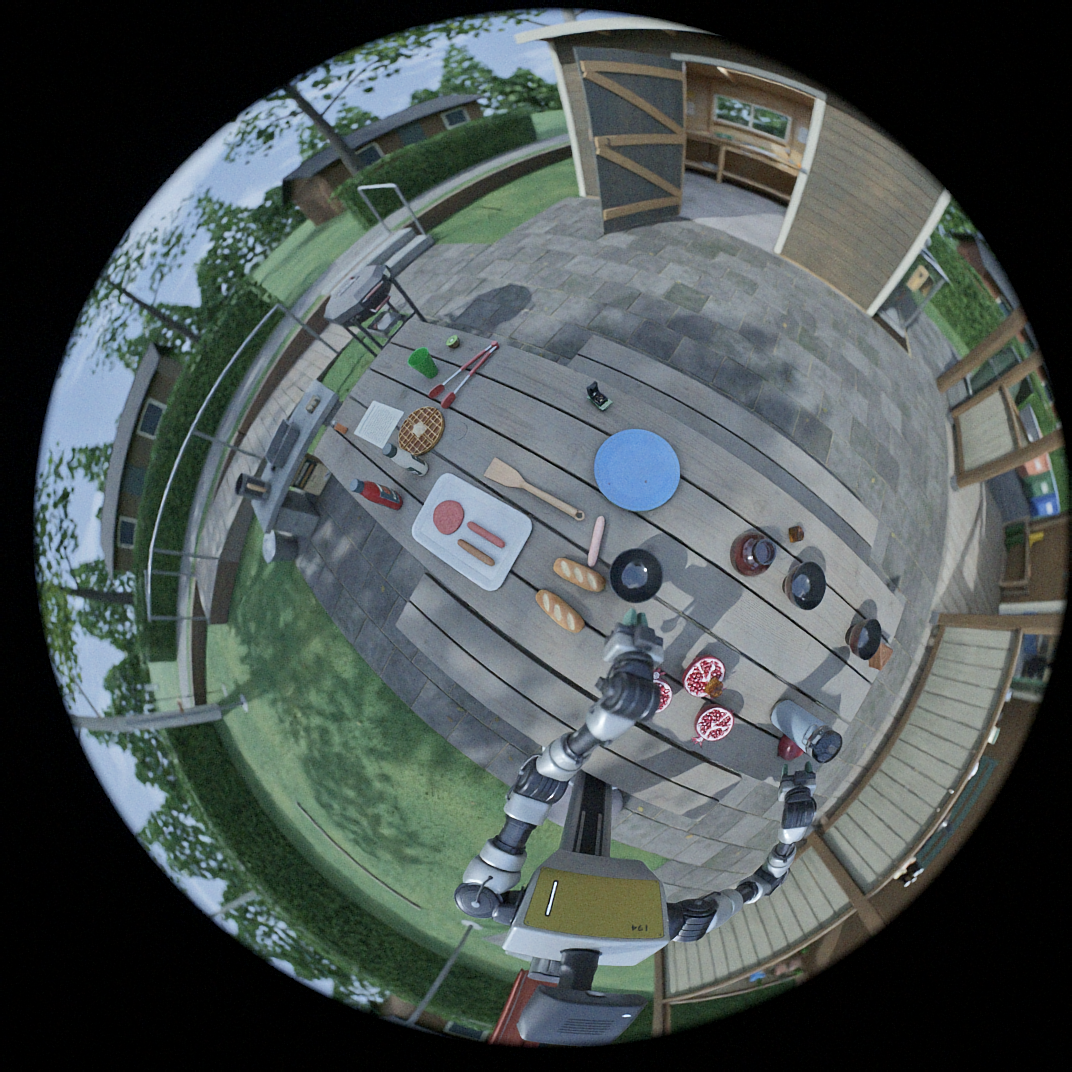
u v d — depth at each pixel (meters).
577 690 0.957
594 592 0.709
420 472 0.815
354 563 1.726
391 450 0.687
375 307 1.246
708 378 1.487
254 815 1.406
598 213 1.958
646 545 0.703
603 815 0.691
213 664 2.150
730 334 1.502
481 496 0.786
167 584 2.126
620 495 0.716
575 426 0.783
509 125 2.028
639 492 0.712
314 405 1.434
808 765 0.394
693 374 1.510
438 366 0.916
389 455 0.693
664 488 0.698
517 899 0.246
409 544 0.821
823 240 0.991
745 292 1.533
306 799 1.547
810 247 1.173
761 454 0.955
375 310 1.218
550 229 2.005
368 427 0.933
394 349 0.990
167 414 1.427
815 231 0.971
